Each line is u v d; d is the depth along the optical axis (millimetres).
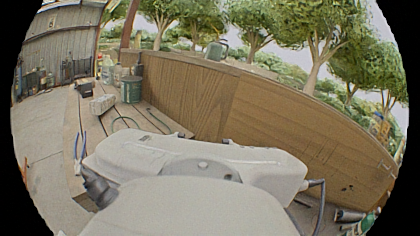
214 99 543
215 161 72
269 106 381
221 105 531
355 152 201
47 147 535
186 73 598
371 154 139
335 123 255
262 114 401
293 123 345
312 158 317
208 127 597
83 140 307
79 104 507
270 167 70
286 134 365
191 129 665
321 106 280
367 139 162
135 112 642
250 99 413
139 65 775
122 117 555
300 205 288
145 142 102
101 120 475
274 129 386
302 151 338
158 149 98
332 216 184
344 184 222
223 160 75
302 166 75
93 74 3453
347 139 227
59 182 398
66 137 273
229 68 467
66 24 1314
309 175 327
